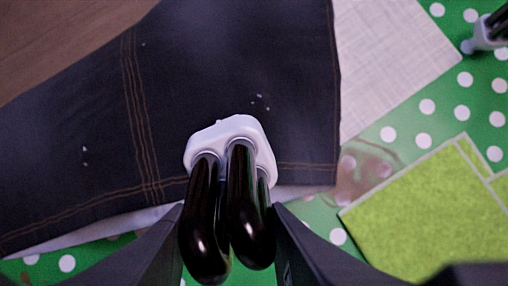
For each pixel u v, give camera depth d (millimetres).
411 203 438
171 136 396
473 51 477
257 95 406
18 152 446
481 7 487
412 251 428
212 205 134
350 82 469
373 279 77
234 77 416
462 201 437
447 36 480
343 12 485
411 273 424
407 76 470
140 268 86
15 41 1278
